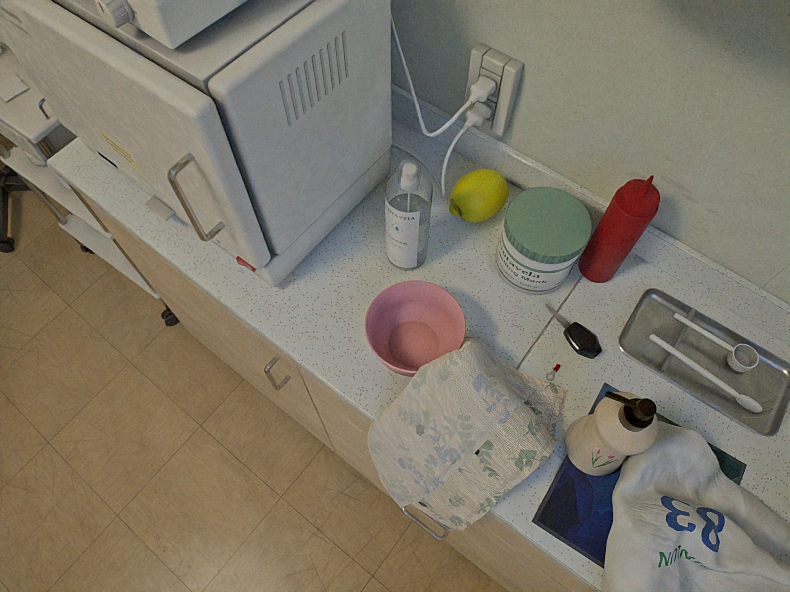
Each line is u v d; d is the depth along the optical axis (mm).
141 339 1631
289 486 1434
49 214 1851
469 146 886
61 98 731
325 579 1329
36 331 1644
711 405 699
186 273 813
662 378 732
